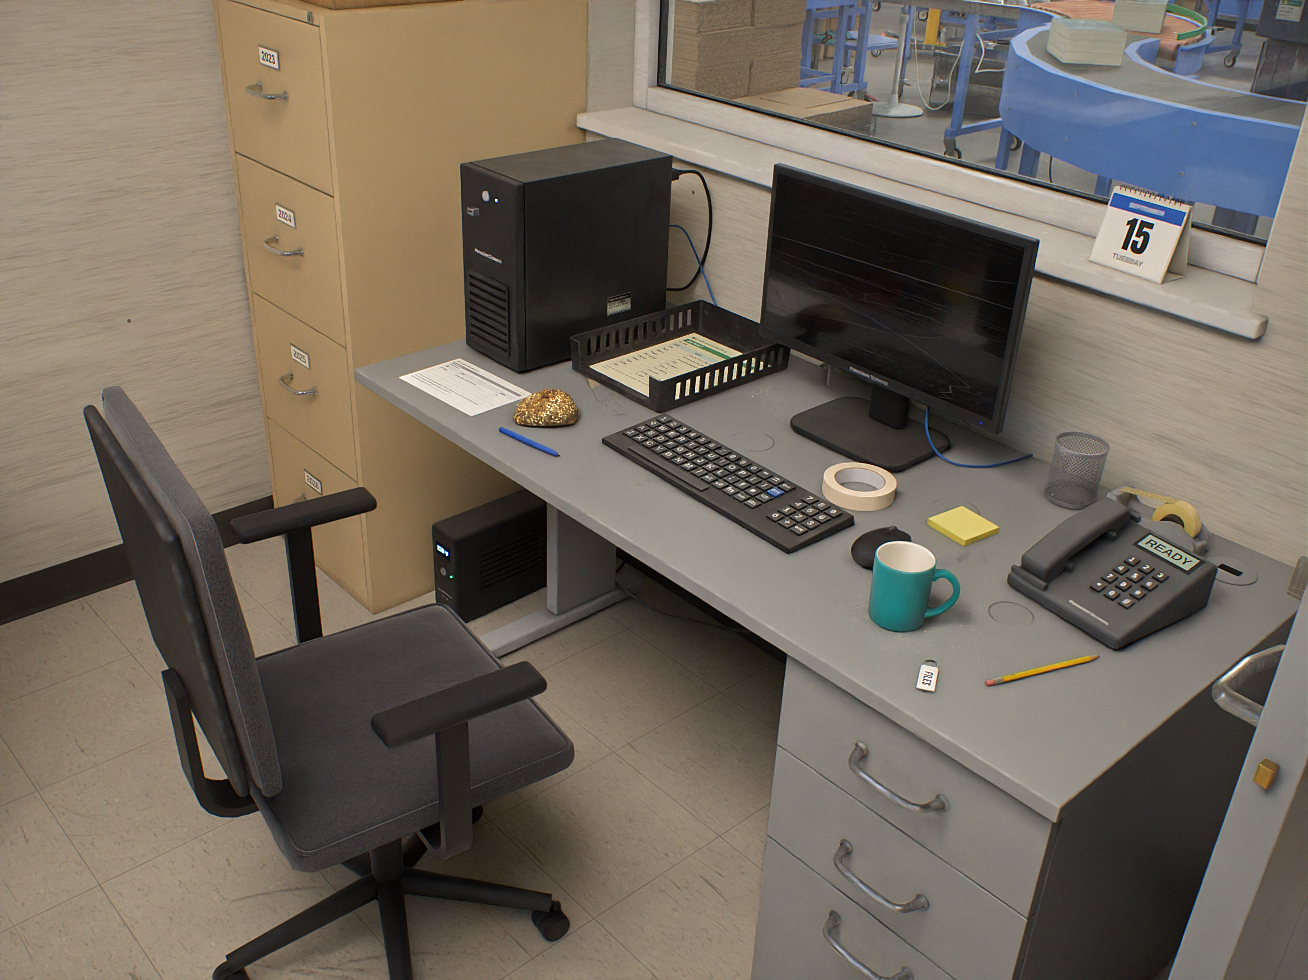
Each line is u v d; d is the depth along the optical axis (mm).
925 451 2079
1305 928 1265
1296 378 1779
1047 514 1941
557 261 2270
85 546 2884
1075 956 1682
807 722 1675
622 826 2341
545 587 3037
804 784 1720
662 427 2106
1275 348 1788
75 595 2910
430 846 1760
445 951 2072
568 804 2386
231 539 3140
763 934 1905
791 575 1756
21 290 2569
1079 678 1573
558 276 2286
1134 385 1970
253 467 3106
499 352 2328
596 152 2356
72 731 2509
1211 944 1105
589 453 2056
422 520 2891
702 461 2007
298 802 1714
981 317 1880
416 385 2261
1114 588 1683
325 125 2381
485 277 2287
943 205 2217
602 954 2080
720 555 1794
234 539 3146
